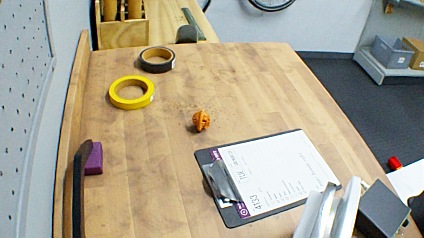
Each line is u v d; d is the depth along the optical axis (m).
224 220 0.452
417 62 2.630
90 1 0.893
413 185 0.686
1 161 0.192
